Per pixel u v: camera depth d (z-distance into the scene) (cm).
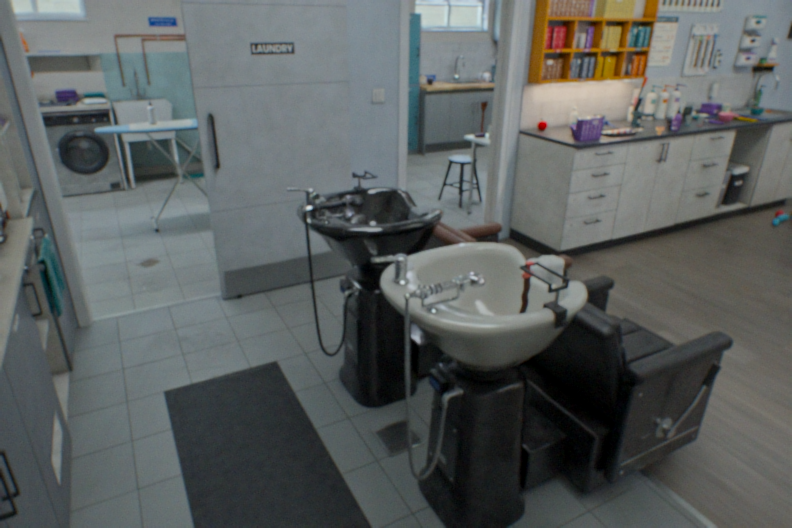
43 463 168.2
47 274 219.8
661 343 228.4
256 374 281.6
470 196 514.9
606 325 177.8
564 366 214.6
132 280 382.5
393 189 260.8
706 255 433.3
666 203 452.8
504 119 415.5
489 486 188.9
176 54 608.6
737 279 393.0
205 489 212.5
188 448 232.7
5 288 174.0
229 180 328.2
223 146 319.1
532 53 403.0
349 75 345.8
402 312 155.4
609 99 461.2
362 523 198.9
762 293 372.9
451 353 161.5
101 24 566.2
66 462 204.4
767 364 295.0
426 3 731.7
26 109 271.8
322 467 223.4
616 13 416.8
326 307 349.5
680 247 448.3
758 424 250.6
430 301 156.6
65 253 304.7
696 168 454.6
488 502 191.7
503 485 192.5
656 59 470.5
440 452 195.0
